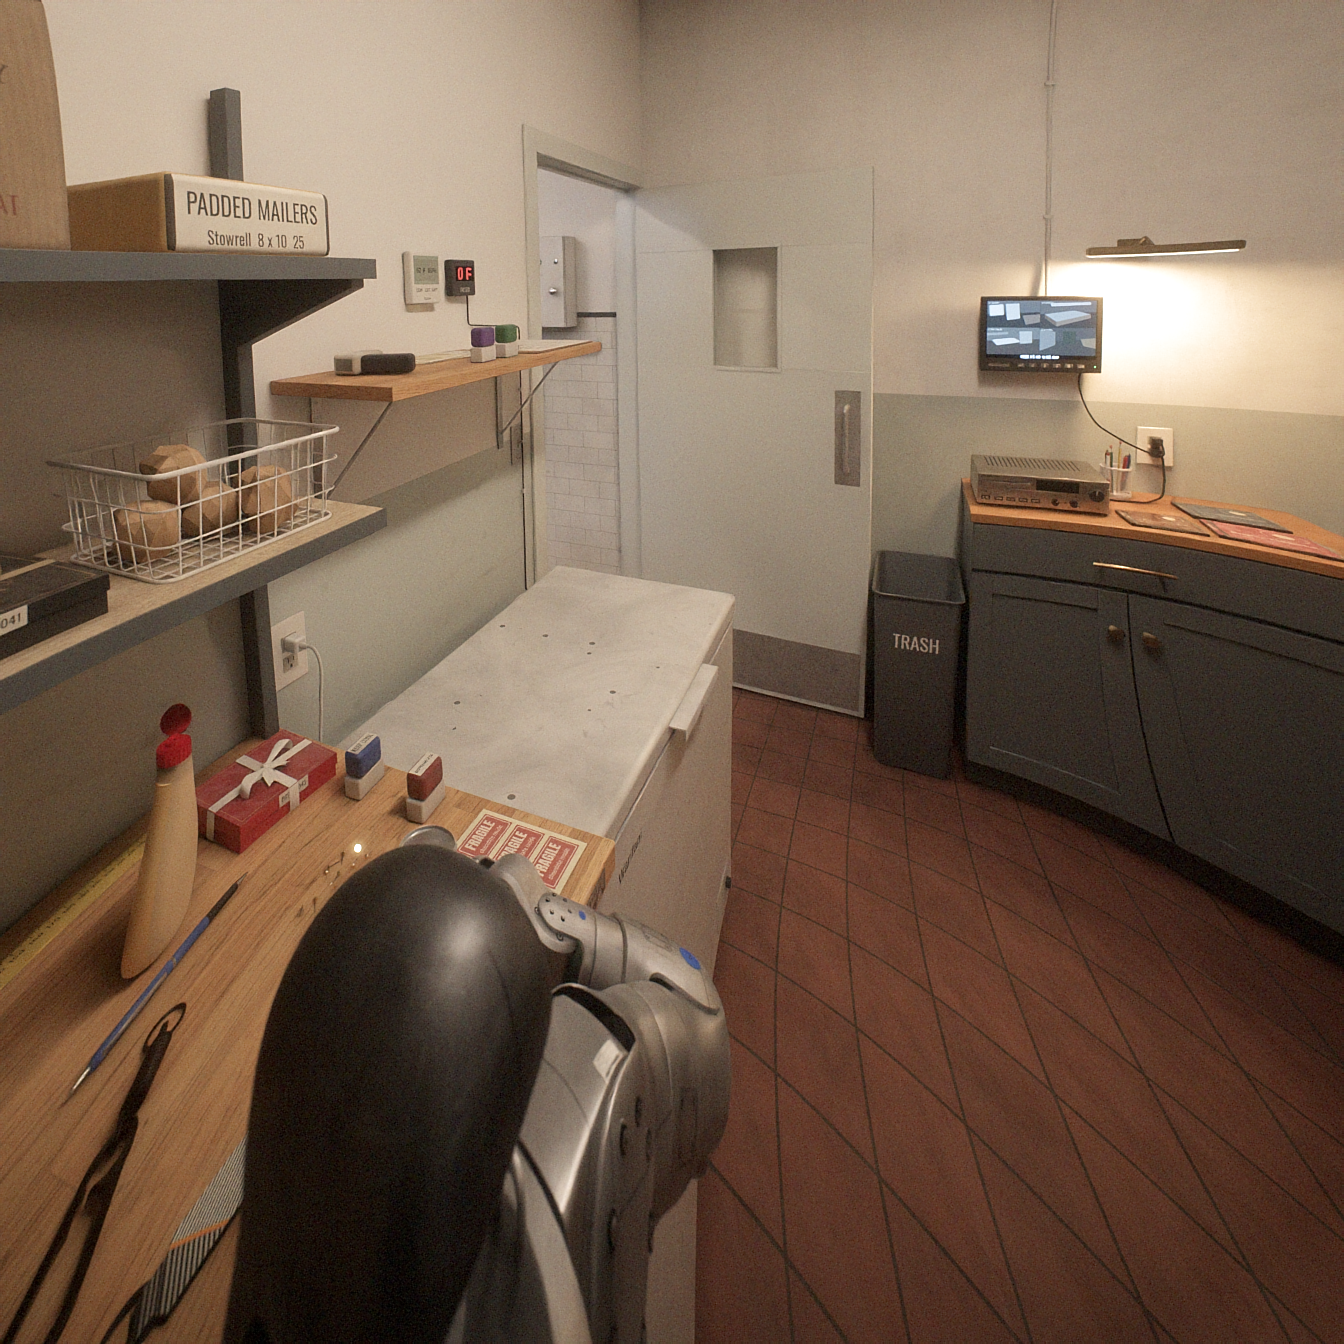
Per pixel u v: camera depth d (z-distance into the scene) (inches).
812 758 94.76
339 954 14.73
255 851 37.39
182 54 42.44
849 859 78.35
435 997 13.82
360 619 57.48
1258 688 77.31
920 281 101.49
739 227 106.49
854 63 102.83
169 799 33.07
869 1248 57.69
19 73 24.54
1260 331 86.84
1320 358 85.73
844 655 103.42
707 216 108.84
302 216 36.00
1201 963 76.73
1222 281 87.50
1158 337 90.05
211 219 31.10
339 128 54.77
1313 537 80.53
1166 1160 65.13
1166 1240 62.35
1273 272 86.16
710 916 64.95
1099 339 89.97
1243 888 82.53
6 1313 28.09
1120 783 82.05
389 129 60.08
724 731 69.10
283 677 49.79
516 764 46.56
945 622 87.98
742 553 110.22
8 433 34.39
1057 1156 63.04
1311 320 85.65
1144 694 80.10
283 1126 14.11
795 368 103.96
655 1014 22.68
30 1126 30.86
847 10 102.58
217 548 35.14
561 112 89.96
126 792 40.32
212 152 43.89
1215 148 87.02
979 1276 58.32
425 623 65.39
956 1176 60.68
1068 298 91.09
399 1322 12.89
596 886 34.82
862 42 102.11
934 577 102.33
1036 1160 62.51
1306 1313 62.87
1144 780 81.26
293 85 50.52
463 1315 15.77
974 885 76.98
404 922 14.68
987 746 86.71
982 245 97.73
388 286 60.14
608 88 104.05
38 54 25.03
